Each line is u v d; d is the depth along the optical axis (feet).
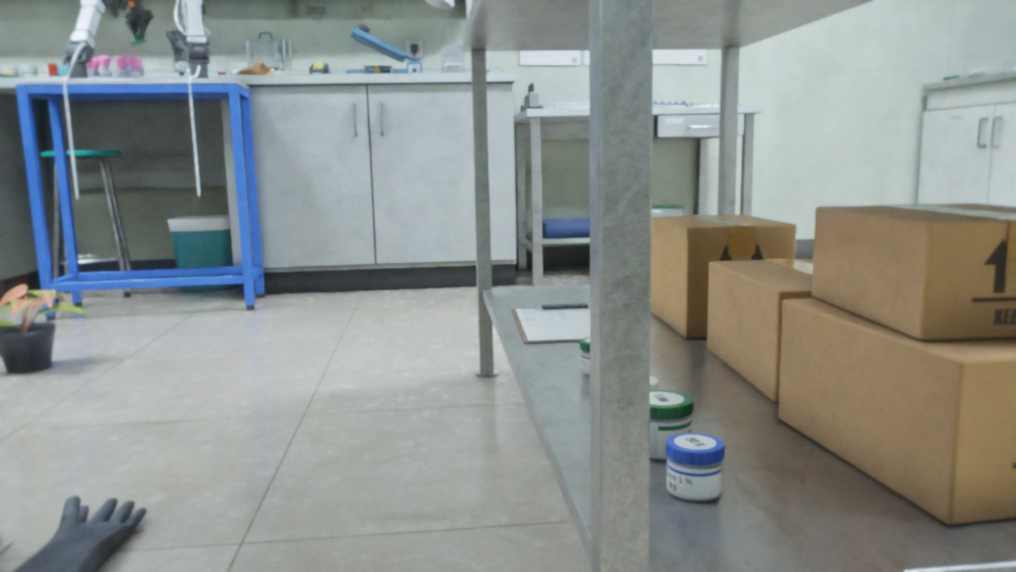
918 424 2.344
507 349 4.515
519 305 5.768
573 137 12.752
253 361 7.289
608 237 1.739
